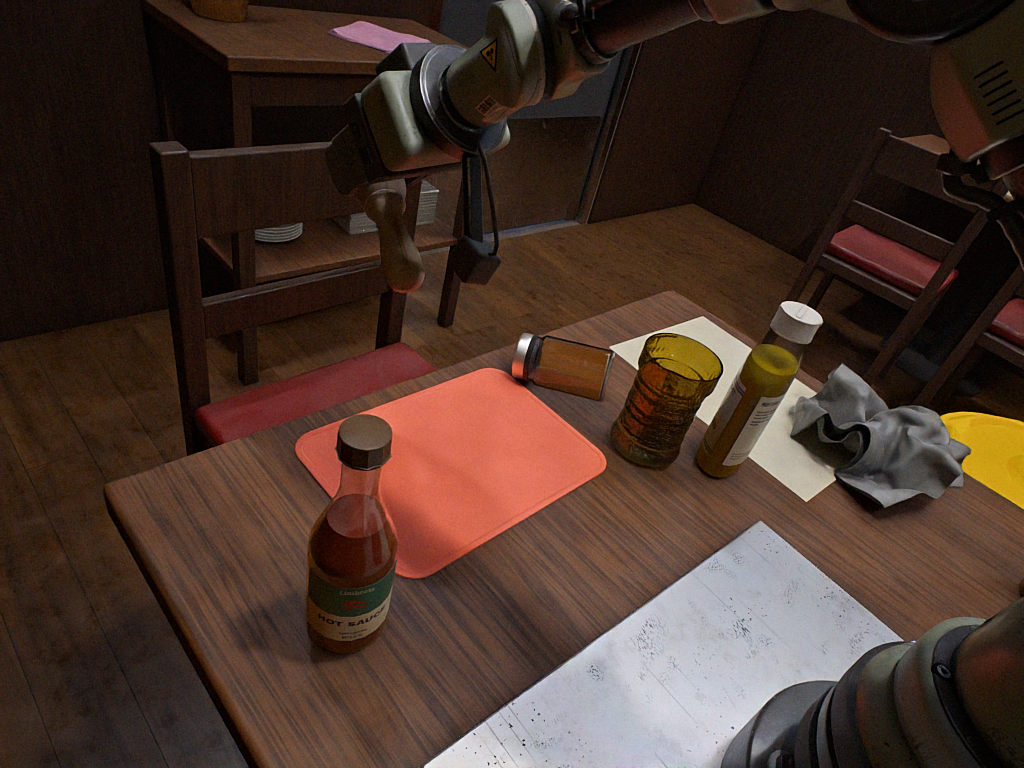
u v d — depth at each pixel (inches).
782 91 127.18
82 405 61.15
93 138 60.47
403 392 26.45
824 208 128.05
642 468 26.05
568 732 16.51
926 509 28.09
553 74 13.99
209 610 17.52
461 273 16.70
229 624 17.34
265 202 34.69
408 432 24.56
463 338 84.17
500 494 23.11
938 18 8.59
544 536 22.15
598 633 19.64
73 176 61.15
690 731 17.25
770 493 26.60
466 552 20.81
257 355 66.85
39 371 63.31
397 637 18.11
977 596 24.56
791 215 133.01
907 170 78.16
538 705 16.88
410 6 74.18
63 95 57.04
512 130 98.99
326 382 42.48
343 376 43.34
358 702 16.51
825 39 119.24
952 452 29.40
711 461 26.14
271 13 61.82
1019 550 27.30
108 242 66.70
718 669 18.92
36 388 61.53
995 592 24.95
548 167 109.63
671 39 109.12
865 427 28.90
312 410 40.14
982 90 8.60
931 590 24.26
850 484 27.49
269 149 33.32
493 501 22.78
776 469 27.93
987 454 46.74
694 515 24.59
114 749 40.15
